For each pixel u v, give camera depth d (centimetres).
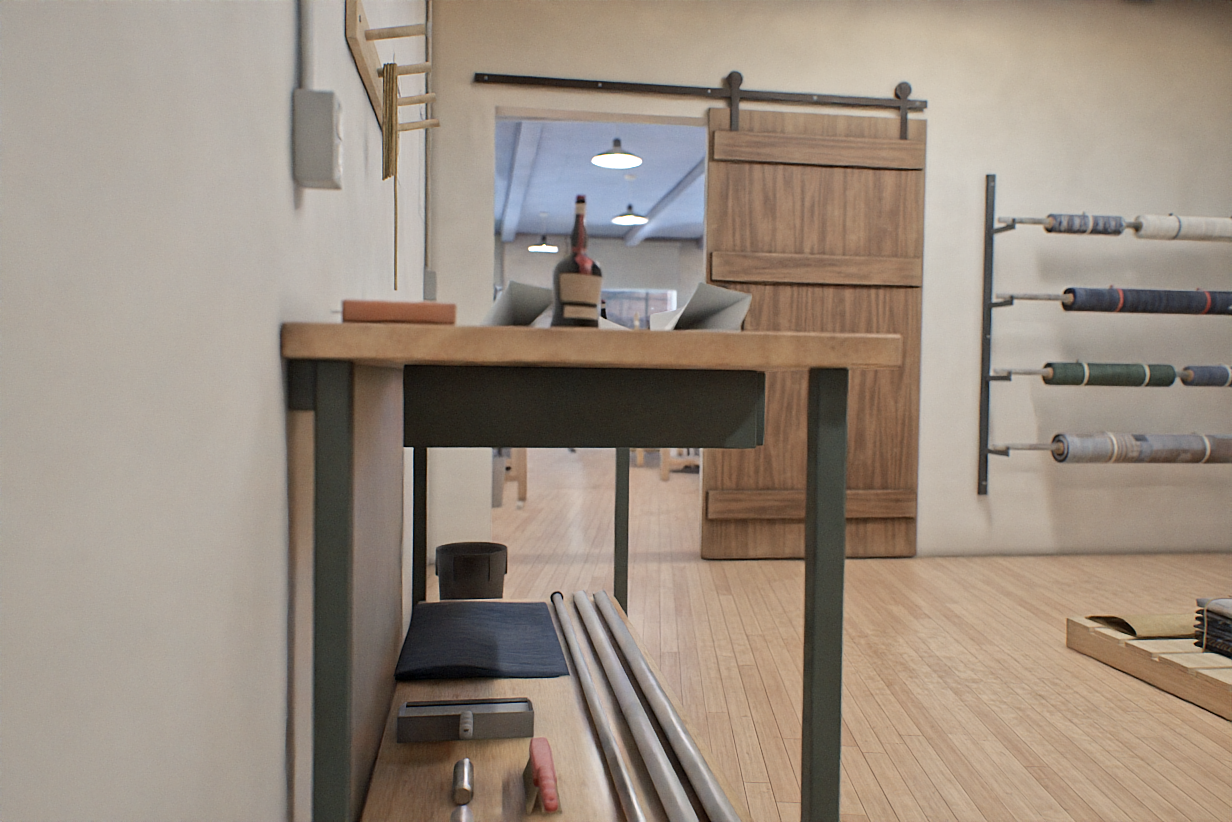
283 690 106.9
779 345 111.2
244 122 86.9
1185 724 236.1
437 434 147.6
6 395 43.6
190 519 71.5
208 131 75.5
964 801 190.4
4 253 43.3
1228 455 450.7
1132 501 473.0
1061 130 460.7
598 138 792.1
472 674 204.4
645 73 429.1
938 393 455.6
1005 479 462.3
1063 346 464.6
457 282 419.4
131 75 58.8
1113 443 441.3
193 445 72.1
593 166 896.8
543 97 422.5
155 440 63.6
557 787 151.4
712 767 160.0
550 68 422.5
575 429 150.9
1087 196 463.9
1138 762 211.8
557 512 588.7
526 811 142.9
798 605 353.7
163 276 65.0
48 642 48.1
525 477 641.6
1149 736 227.6
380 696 216.8
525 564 423.8
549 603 274.1
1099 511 470.5
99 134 54.0
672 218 1180.0
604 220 1201.9
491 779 154.0
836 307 442.6
